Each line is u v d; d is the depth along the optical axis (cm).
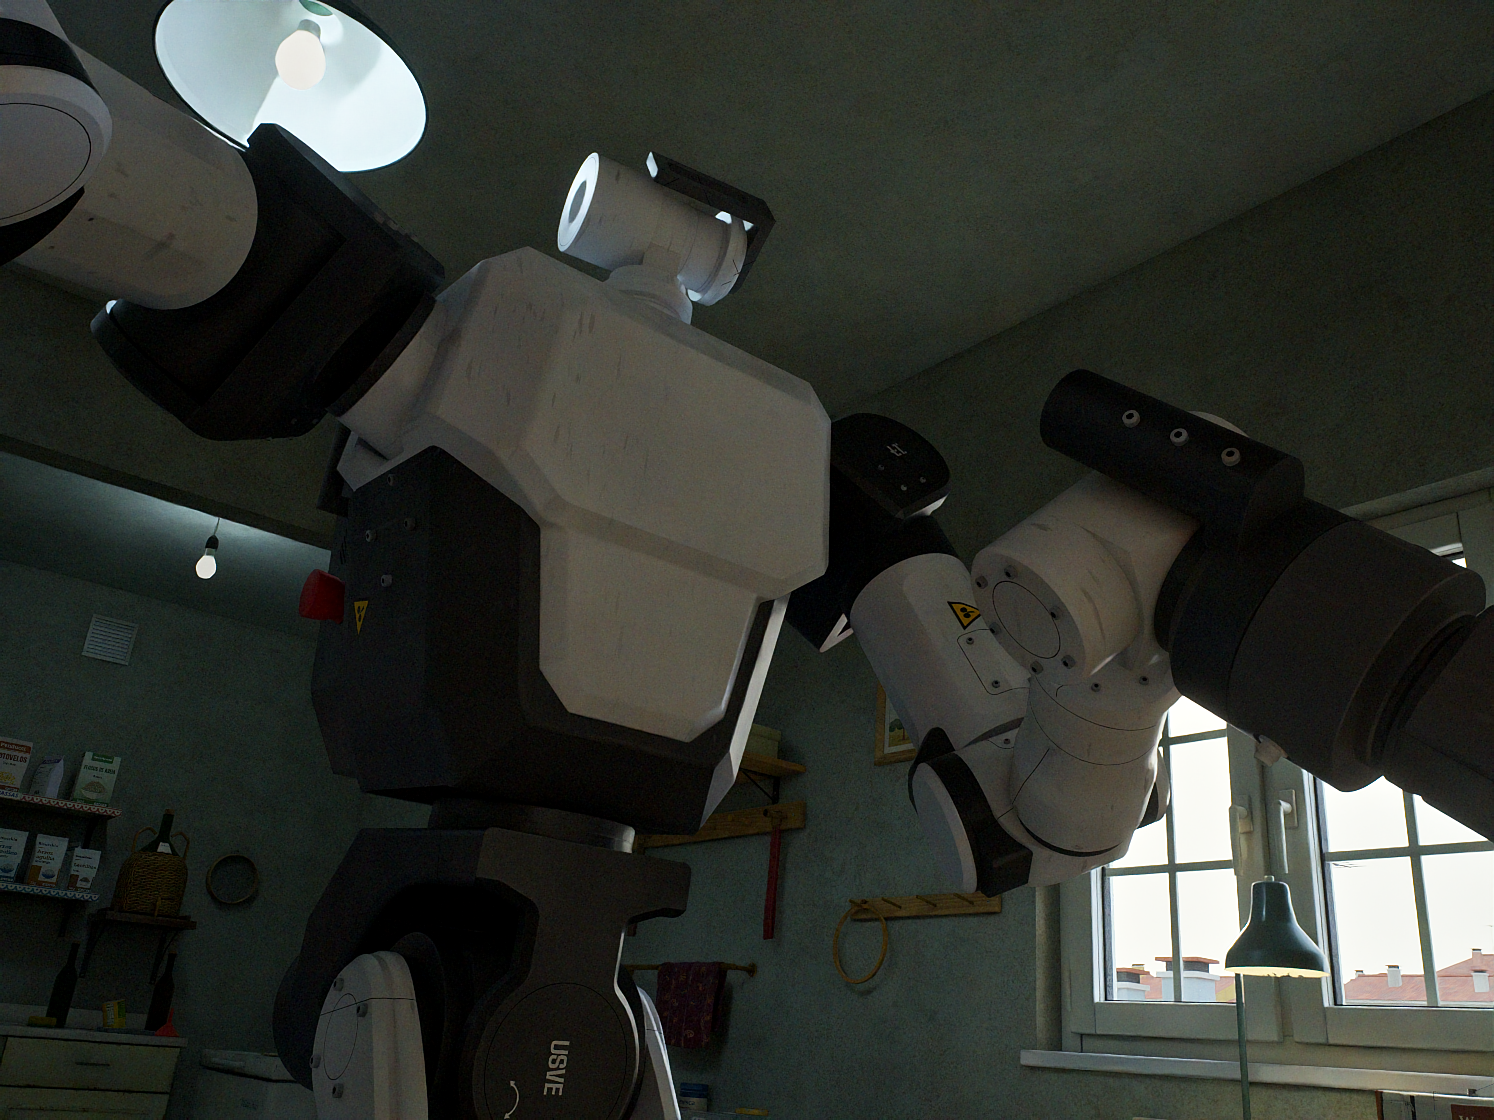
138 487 342.7
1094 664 47.2
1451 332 224.0
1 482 425.2
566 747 64.8
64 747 496.9
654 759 67.5
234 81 169.7
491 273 67.9
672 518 68.2
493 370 65.3
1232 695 43.9
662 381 69.4
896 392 346.2
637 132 260.4
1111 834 63.2
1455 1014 195.9
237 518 358.4
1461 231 228.2
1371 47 224.7
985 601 50.8
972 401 320.2
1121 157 256.2
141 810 508.8
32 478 419.8
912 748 299.4
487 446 63.4
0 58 37.1
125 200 49.6
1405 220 237.9
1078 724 56.6
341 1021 63.8
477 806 66.9
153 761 516.2
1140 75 235.1
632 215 78.1
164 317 64.0
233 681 544.5
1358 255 243.7
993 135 253.1
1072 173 261.8
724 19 230.2
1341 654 40.4
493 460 63.8
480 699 63.2
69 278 53.0
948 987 270.1
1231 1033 223.3
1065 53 231.5
